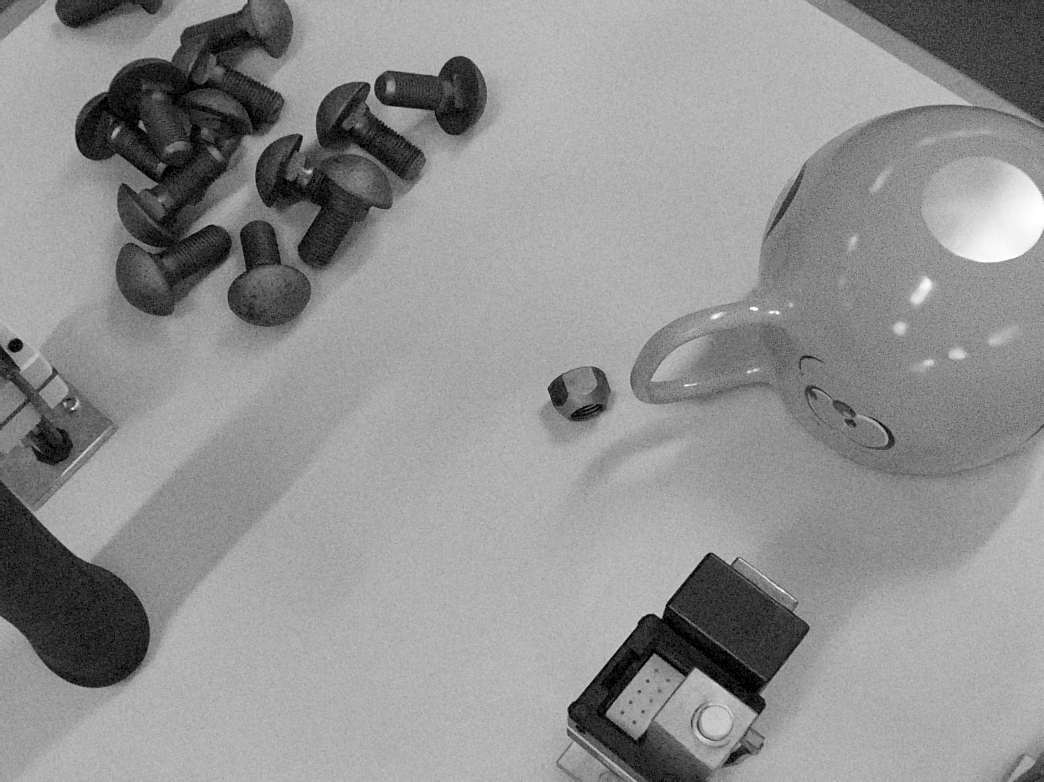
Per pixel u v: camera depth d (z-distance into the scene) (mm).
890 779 503
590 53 615
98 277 582
